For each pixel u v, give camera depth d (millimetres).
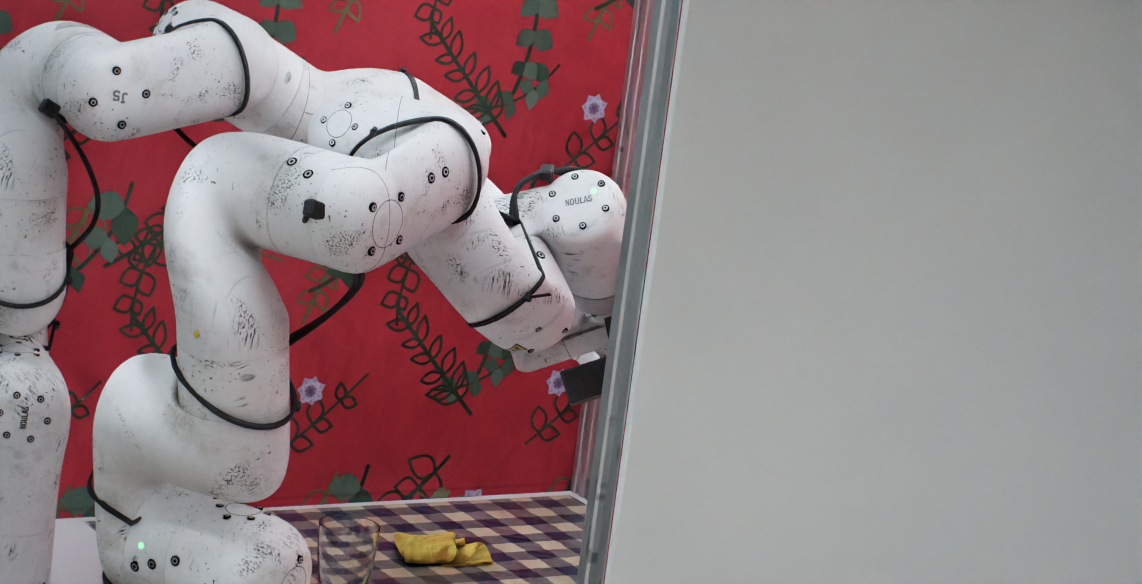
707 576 1955
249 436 2444
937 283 1991
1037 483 2077
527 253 2725
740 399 1934
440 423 3766
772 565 1980
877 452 2001
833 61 1907
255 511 2516
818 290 1944
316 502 3705
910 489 2022
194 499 2531
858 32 1911
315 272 3627
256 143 2442
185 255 2413
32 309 2848
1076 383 2073
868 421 1990
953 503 2044
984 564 2071
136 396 2483
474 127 2504
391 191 2406
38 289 2846
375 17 3585
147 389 2482
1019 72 1983
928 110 1953
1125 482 2118
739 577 1968
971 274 2004
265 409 2444
